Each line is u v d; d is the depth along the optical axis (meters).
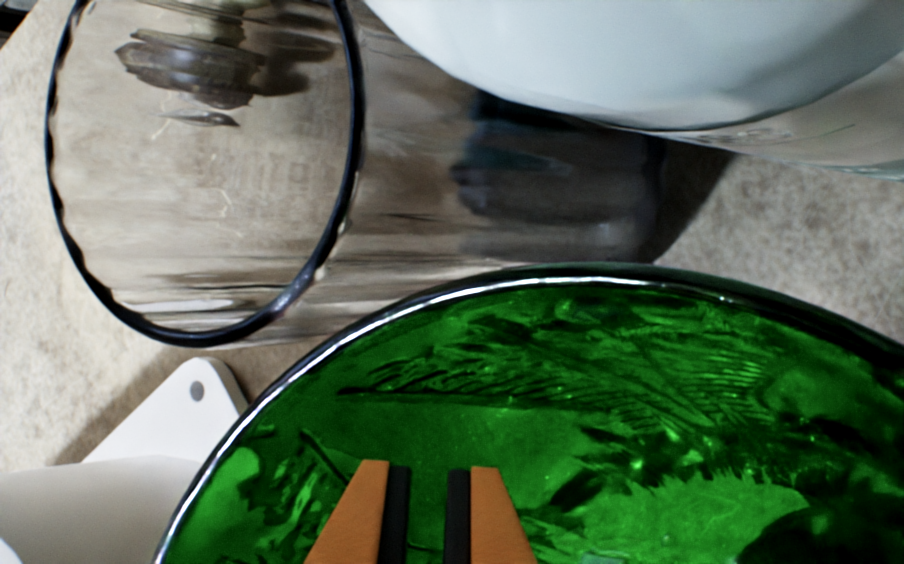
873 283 0.252
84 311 0.371
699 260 0.271
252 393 0.337
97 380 0.368
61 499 0.295
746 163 0.265
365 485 0.119
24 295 0.385
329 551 0.107
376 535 0.110
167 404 0.345
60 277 0.376
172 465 0.332
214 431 0.336
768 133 0.160
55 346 0.377
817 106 0.150
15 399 0.386
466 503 0.118
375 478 0.120
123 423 0.354
